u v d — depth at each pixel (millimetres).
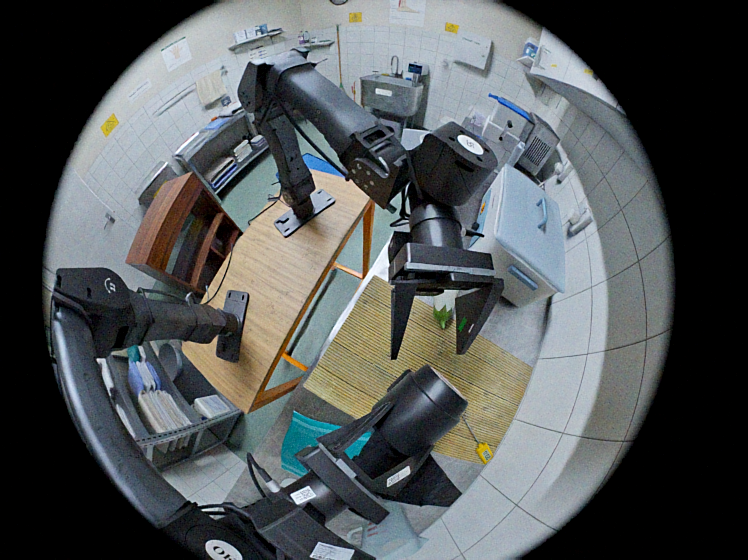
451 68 1077
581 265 343
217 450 832
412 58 1162
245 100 179
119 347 95
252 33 532
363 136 175
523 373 410
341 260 1530
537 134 481
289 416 398
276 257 502
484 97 1206
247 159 1762
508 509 121
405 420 163
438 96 1539
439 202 187
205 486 440
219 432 980
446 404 159
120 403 282
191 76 586
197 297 1398
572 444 119
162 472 276
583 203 347
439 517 258
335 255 525
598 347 191
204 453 707
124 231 872
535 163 624
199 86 754
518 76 660
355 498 96
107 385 252
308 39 1070
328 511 86
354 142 180
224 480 600
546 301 479
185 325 229
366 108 2202
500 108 403
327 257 499
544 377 347
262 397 459
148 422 415
